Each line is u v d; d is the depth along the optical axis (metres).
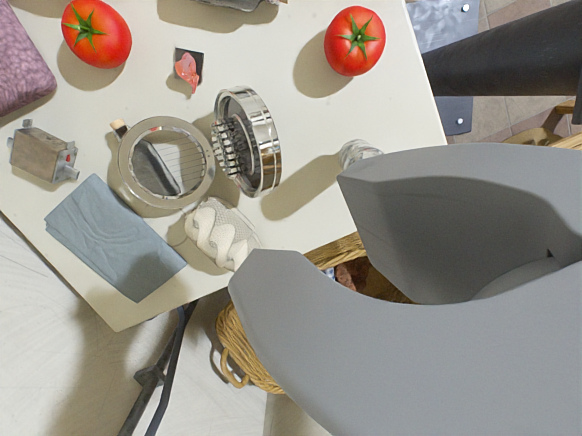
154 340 0.641
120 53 0.282
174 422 0.599
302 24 0.296
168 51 0.309
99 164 0.358
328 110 0.328
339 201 0.369
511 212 0.068
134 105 0.331
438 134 0.335
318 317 0.062
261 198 0.370
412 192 0.088
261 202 0.372
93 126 0.341
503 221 0.072
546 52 0.399
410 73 0.311
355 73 0.281
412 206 0.092
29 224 0.393
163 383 0.560
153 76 0.319
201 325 0.814
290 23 0.296
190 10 0.294
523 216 0.066
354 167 0.113
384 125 0.332
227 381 0.814
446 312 0.050
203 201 0.362
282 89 0.321
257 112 0.246
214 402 0.731
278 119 0.333
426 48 1.023
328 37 0.268
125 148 0.309
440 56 0.711
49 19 0.300
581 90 0.336
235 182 0.332
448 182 0.077
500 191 0.067
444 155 0.085
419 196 0.088
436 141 0.338
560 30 0.378
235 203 0.374
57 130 0.344
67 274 0.423
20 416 0.386
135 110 0.333
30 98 0.317
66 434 0.424
